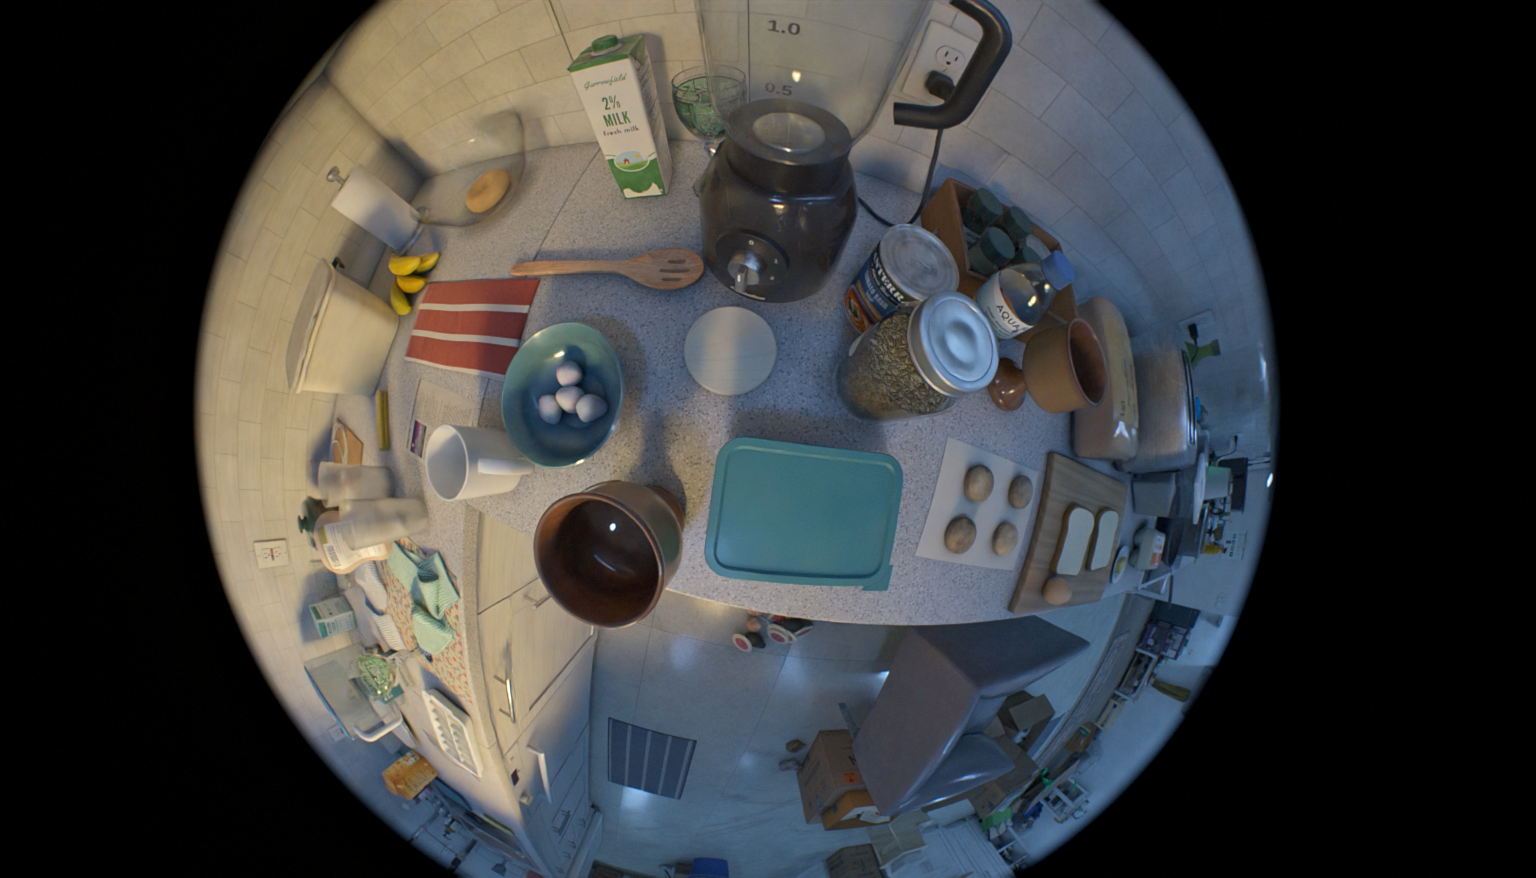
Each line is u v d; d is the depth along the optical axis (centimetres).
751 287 31.5
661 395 34.0
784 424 33.6
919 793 39.4
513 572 49.1
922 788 40.8
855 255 36.2
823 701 107.7
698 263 34.1
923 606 30.6
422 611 26.9
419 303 36.4
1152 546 22.8
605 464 33.1
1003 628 70.7
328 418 32.3
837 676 109.7
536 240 37.1
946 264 24.4
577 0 12.2
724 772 99.9
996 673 47.1
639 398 34.0
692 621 114.4
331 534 17.0
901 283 24.1
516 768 33.8
